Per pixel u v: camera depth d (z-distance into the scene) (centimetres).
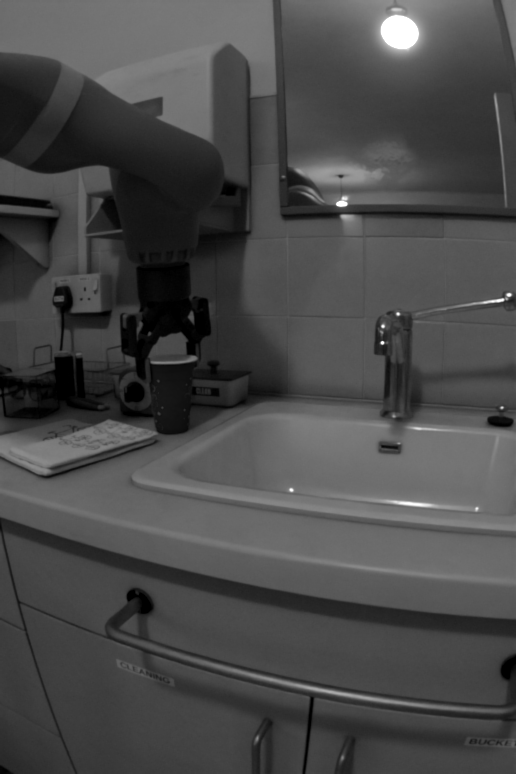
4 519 58.5
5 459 64.8
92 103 50.1
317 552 41.5
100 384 113.6
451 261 85.0
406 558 39.5
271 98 91.1
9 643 65.4
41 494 53.5
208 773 55.1
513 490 67.0
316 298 96.1
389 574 38.0
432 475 75.0
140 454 67.7
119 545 48.2
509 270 81.0
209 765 54.5
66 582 56.1
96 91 50.6
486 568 36.5
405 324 77.0
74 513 49.9
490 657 37.8
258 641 46.9
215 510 50.3
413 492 76.0
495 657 37.6
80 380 98.3
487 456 71.7
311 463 82.4
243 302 102.0
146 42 99.4
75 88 48.2
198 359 79.5
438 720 40.8
